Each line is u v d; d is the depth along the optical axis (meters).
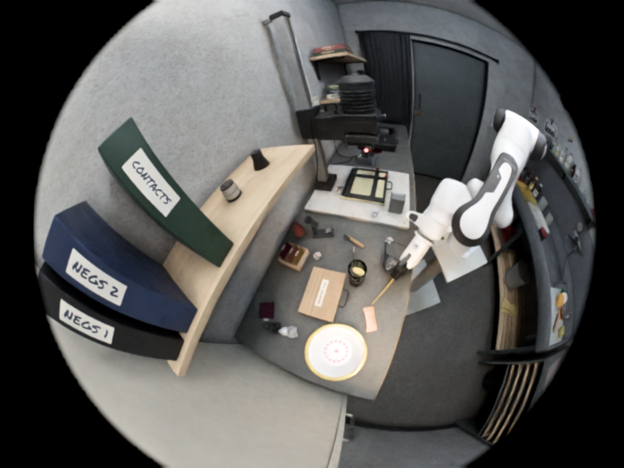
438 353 0.877
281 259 0.738
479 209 0.215
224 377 0.272
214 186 0.419
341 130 0.605
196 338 0.189
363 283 0.625
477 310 0.941
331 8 0.460
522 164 0.130
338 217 0.852
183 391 0.130
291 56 0.382
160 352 0.125
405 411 0.621
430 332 1.024
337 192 0.905
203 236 0.211
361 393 0.365
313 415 0.235
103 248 0.081
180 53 0.126
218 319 0.499
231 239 0.285
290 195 0.825
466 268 0.567
